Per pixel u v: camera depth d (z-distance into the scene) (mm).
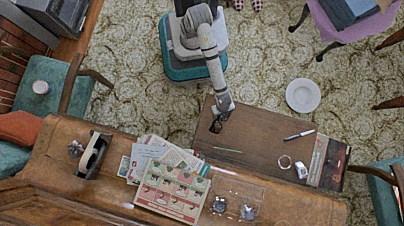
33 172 1182
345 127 2007
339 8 1466
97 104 2032
